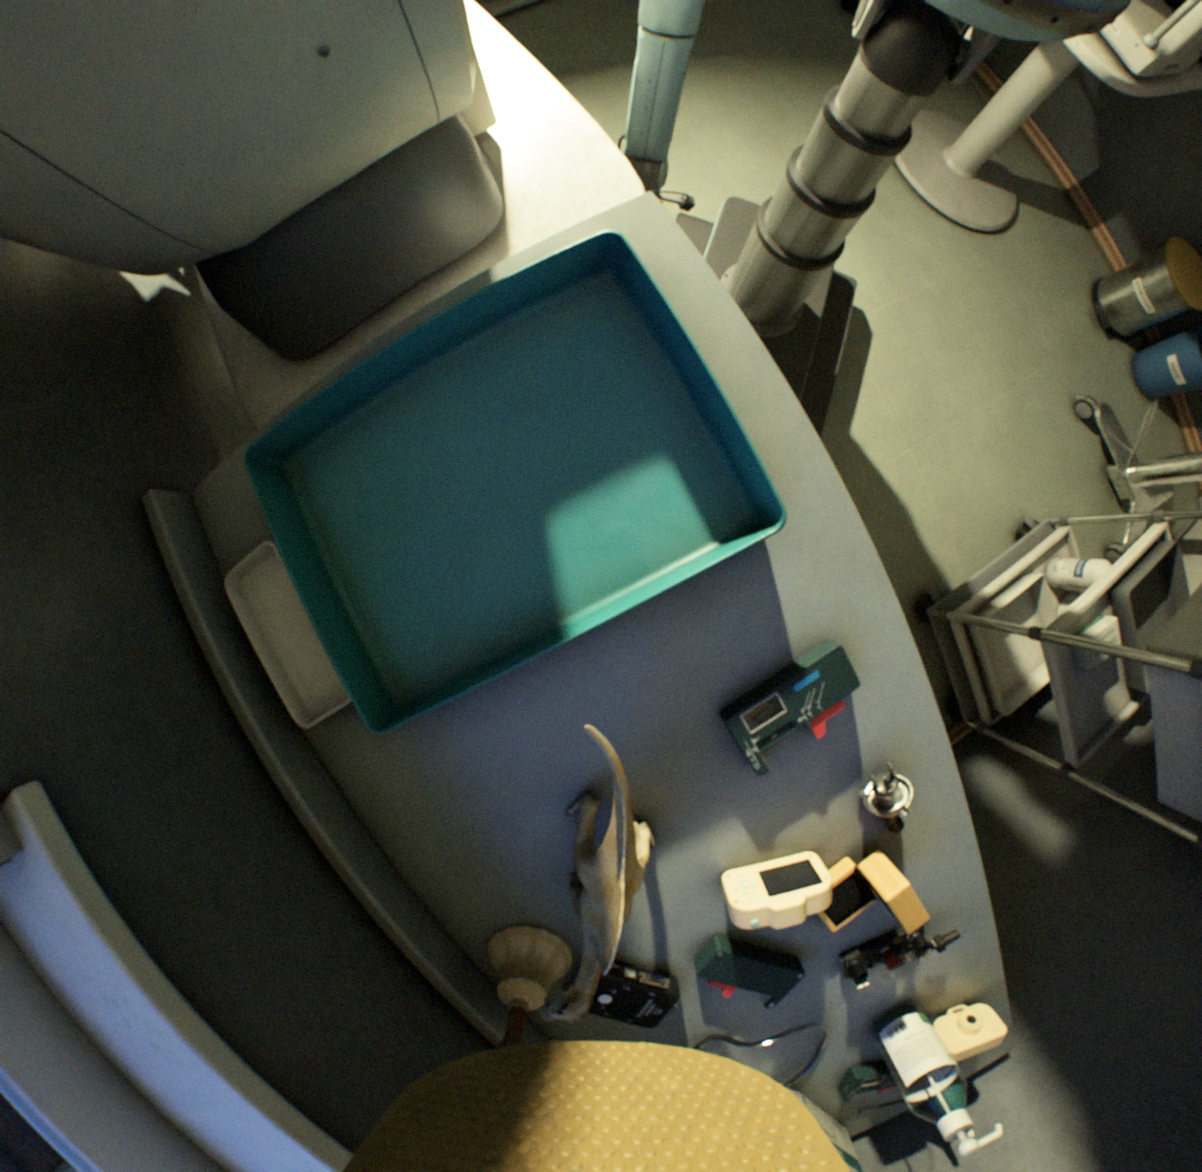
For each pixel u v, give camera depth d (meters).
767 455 0.341
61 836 0.149
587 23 1.051
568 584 0.351
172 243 0.209
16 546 0.189
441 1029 0.316
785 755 0.359
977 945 0.372
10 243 0.206
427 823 0.375
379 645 0.360
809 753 0.359
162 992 0.150
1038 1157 0.259
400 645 0.360
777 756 0.360
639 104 0.496
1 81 0.065
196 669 0.312
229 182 0.191
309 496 0.353
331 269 0.357
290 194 0.238
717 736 0.360
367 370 0.306
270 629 0.362
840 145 0.412
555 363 0.338
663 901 0.374
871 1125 0.405
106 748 0.207
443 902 0.382
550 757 0.366
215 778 0.280
